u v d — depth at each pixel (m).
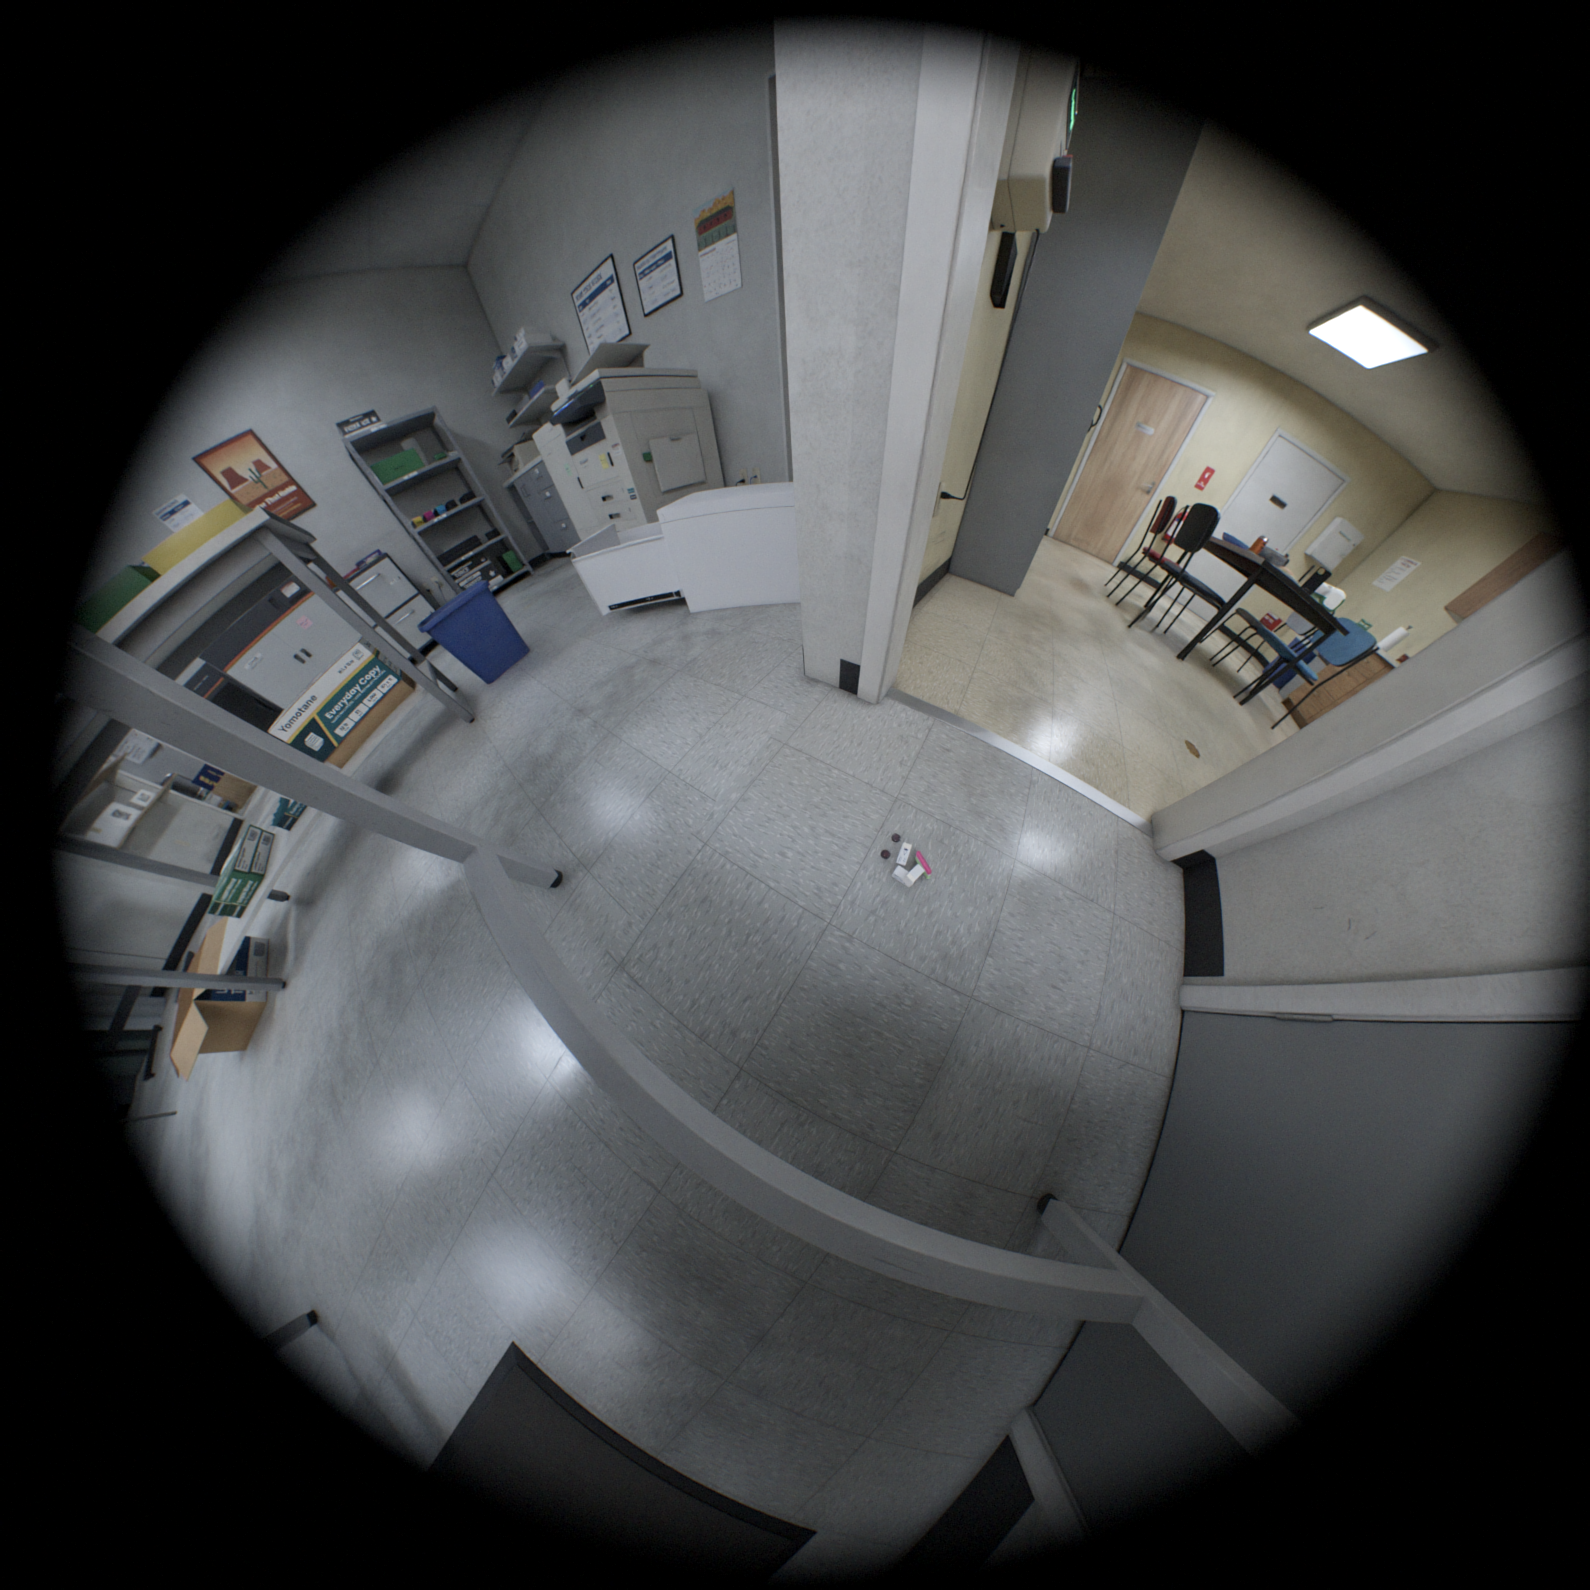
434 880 0.458
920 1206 0.250
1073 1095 0.320
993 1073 0.358
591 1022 0.228
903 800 0.608
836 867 0.537
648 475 0.958
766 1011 0.414
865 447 0.284
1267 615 0.868
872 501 0.353
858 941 0.474
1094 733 0.741
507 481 1.210
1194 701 0.936
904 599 0.508
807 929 0.482
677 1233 0.209
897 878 0.519
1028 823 0.586
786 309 0.138
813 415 0.263
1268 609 1.390
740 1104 0.337
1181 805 0.501
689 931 0.471
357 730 0.417
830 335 0.161
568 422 0.704
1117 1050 0.347
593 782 0.618
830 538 0.439
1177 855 0.501
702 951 0.456
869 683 0.693
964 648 0.908
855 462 0.309
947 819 0.588
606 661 0.874
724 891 0.509
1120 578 2.030
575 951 0.433
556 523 1.528
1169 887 0.500
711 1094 0.341
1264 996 0.211
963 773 0.645
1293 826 0.257
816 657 0.723
